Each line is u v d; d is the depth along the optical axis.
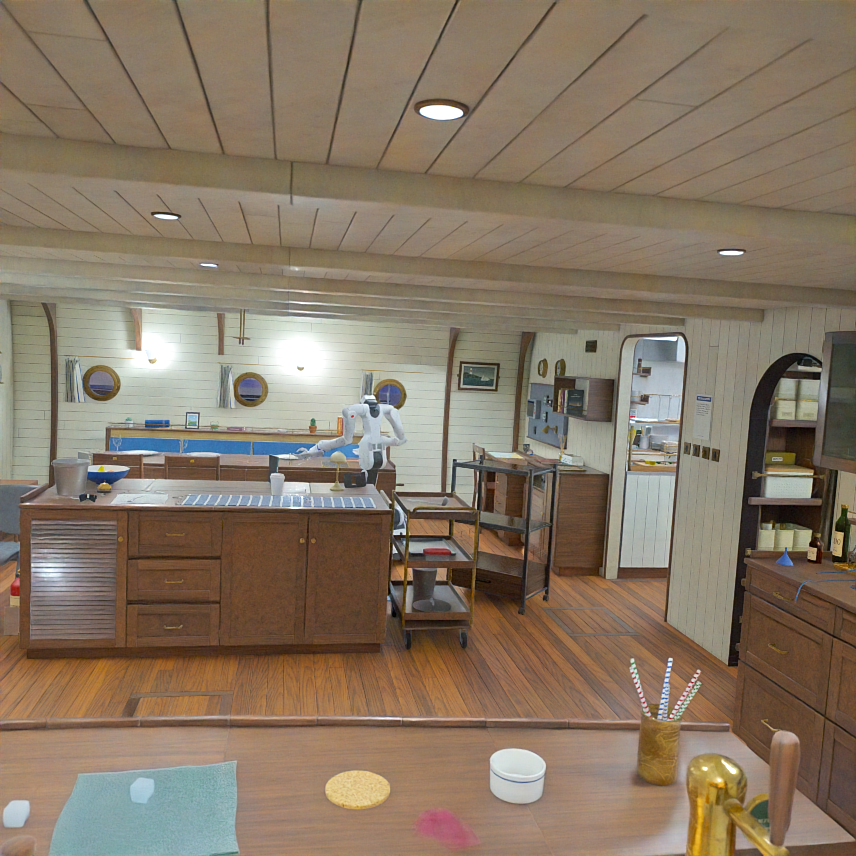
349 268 2.967
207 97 1.238
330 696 4.015
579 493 6.518
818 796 3.071
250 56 1.055
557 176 1.628
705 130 1.272
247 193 1.624
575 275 3.131
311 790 1.202
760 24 0.726
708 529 5.006
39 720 1.348
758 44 0.934
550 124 1.283
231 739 1.347
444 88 1.140
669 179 1.605
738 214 1.809
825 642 3.062
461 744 1.372
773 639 3.395
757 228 1.821
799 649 3.224
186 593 4.340
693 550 5.178
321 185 1.633
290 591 4.452
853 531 3.737
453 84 1.121
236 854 1.040
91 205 2.256
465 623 4.821
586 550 6.579
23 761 1.242
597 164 1.517
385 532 4.512
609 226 1.784
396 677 4.298
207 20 0.947
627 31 0.923
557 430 7.689
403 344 8.479
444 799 1.197
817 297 3.335
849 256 2.462
